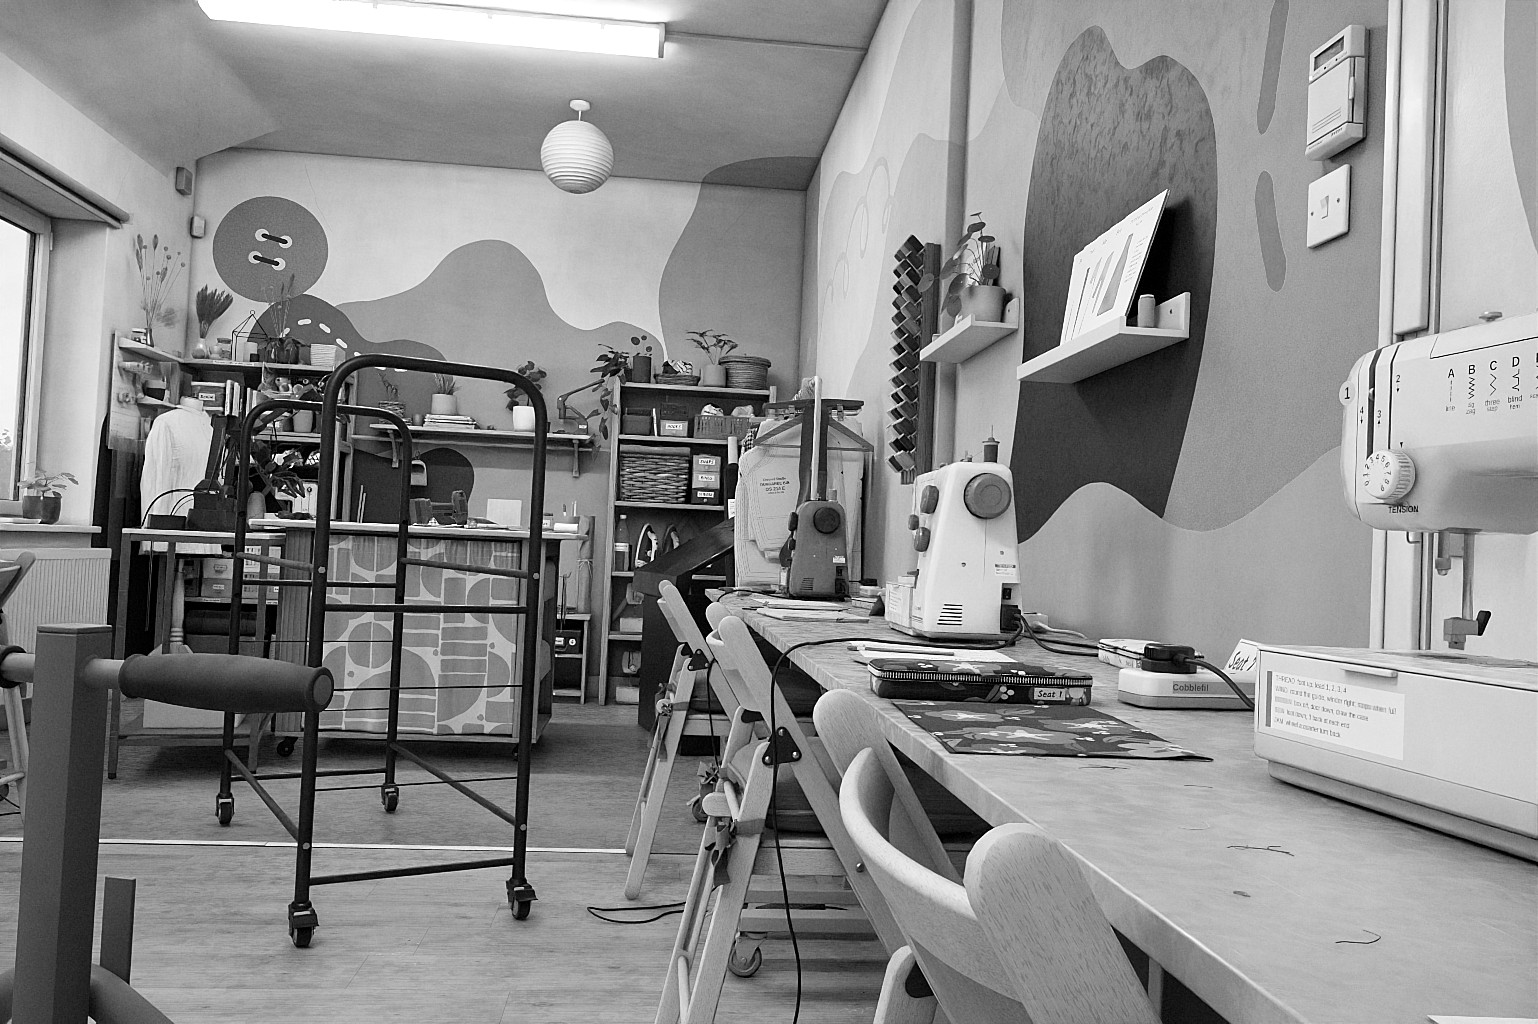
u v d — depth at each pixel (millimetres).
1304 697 745
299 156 6789
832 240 5864
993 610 1946
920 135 3896
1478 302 1264
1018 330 2886
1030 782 744
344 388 6663
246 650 6381
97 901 2776
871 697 1153
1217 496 1822
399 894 2935
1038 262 2756
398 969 2429
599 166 5728
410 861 3237
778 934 2759
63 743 743
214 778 4189
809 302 6678
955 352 3258
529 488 6873
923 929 557
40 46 4864
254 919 2699
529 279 6904
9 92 4799
